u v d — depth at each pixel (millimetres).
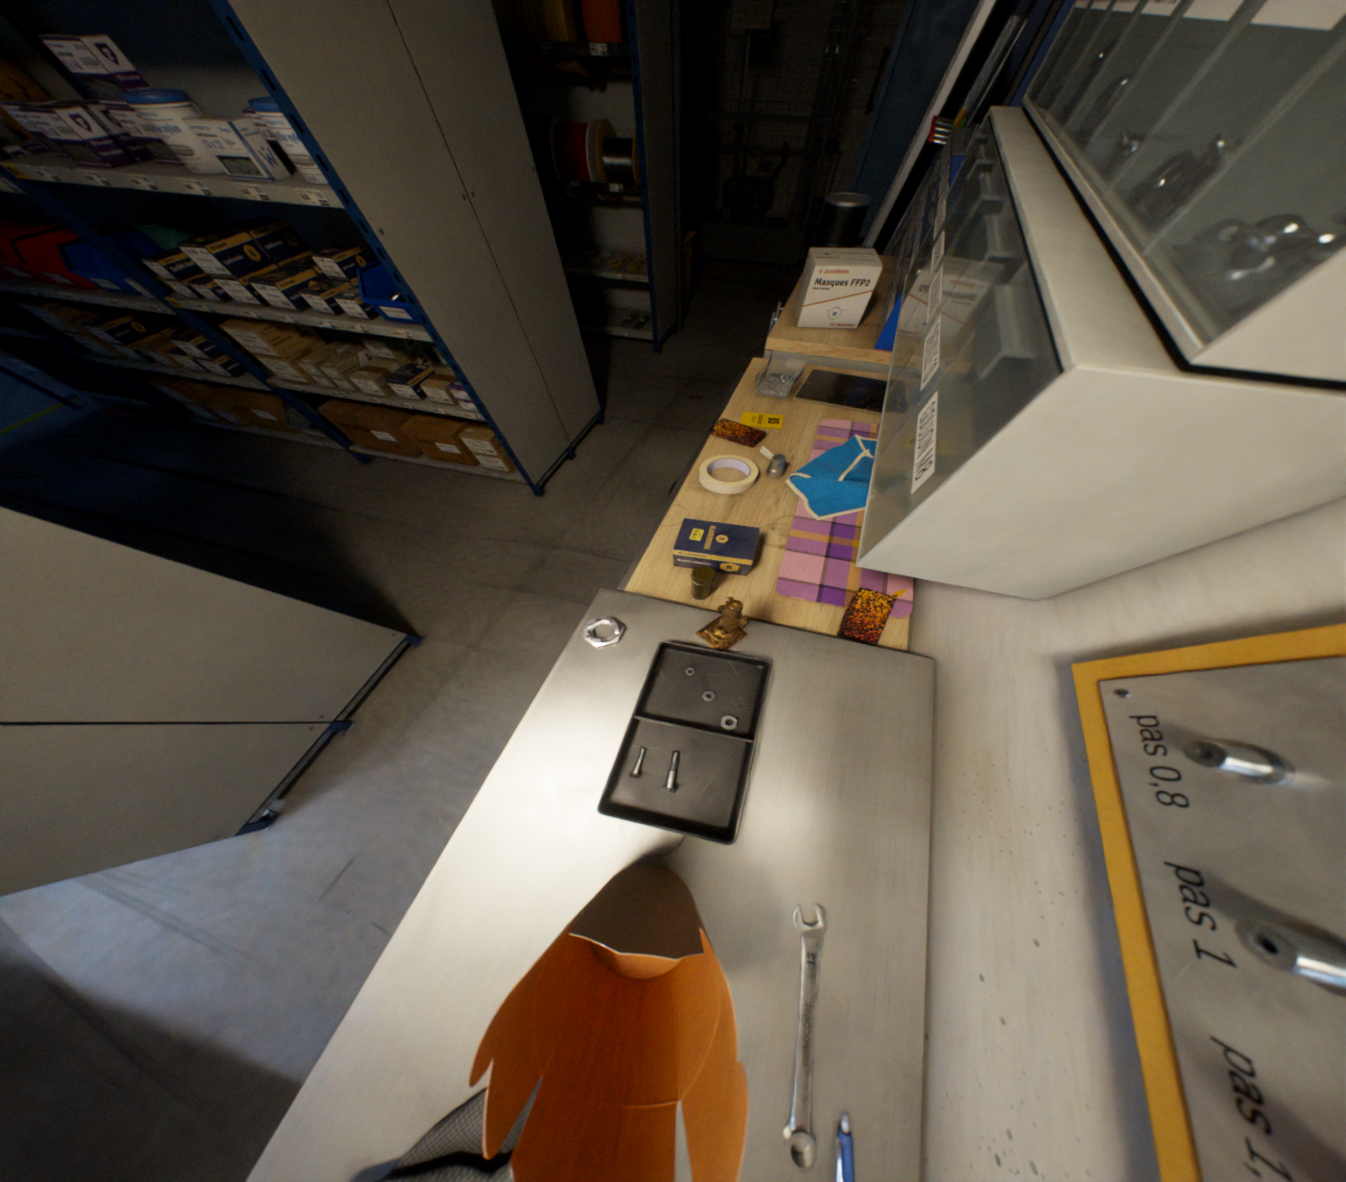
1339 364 126
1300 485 168
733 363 2388
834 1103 255
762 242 3026
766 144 3463
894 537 277
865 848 332
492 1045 179
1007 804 279
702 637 434
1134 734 192
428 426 1539
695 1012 237
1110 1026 183
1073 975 204
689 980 264
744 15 2198
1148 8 253
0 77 905
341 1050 267
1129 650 236
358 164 742
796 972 289
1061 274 192
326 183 767
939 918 301
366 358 1355
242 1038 841
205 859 1013
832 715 393
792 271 3186
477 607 1432
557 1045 218
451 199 926
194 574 727
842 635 494
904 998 282
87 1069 816
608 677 413
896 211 1816
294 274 1047
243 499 1729
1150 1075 149
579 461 1881
